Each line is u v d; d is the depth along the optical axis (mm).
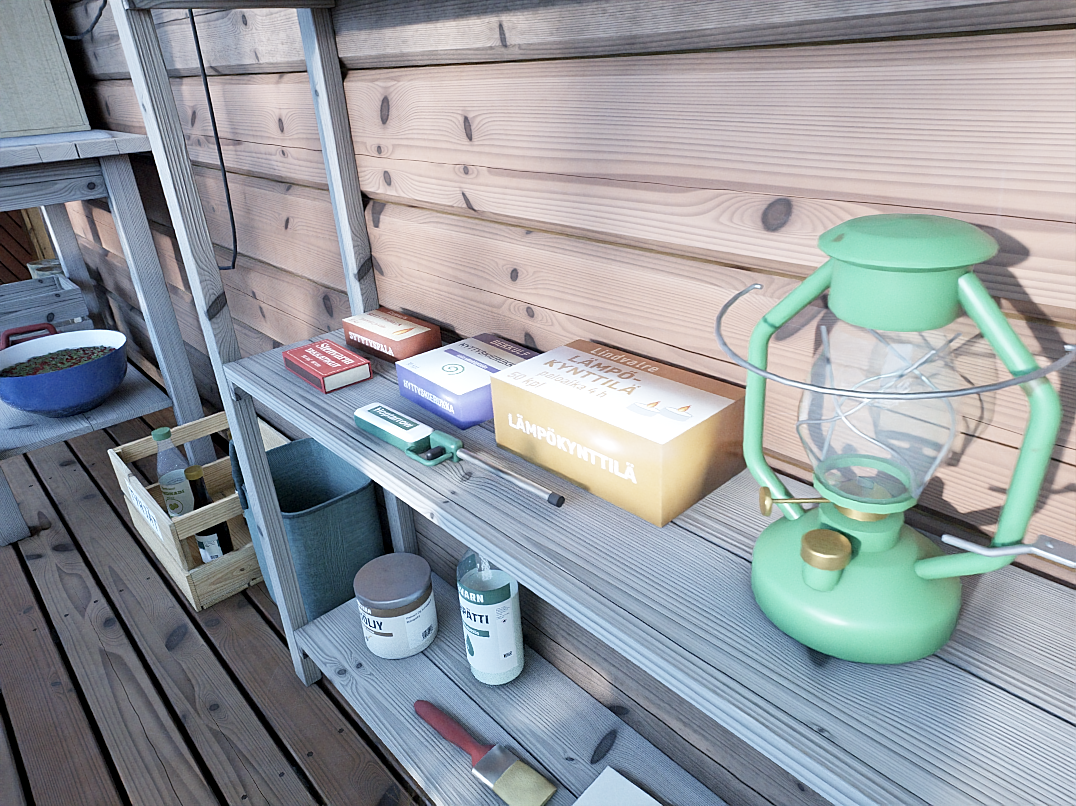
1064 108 408
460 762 915
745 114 548
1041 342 457
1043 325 461
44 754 1117
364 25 876
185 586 1382
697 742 853
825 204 525
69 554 1577
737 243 589
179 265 1787
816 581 437
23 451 1615
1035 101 416
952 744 387
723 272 620
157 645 1309
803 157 525
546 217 748
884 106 475
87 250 2550
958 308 375
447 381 755
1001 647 444
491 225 839
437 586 1219
